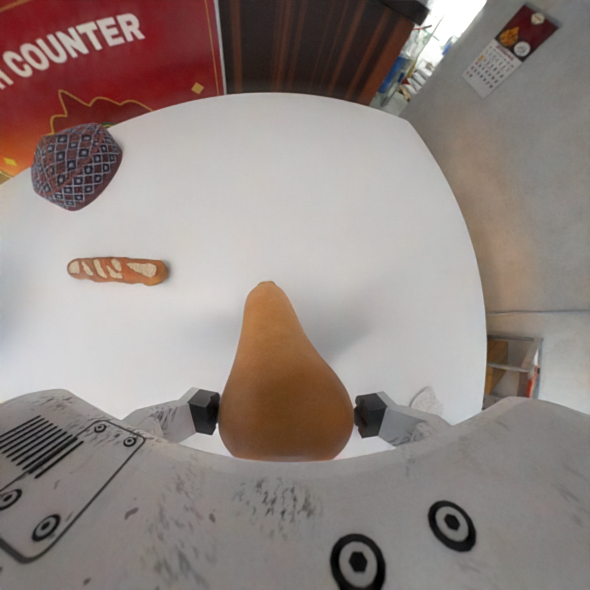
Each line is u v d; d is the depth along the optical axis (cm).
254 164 25.8
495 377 55.8
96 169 15.7
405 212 30.7
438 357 29.0
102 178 17.8
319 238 26.3
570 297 30.0
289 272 25.0
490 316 81.0
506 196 53.7
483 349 33.7
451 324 30.6
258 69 30.3
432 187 34.7
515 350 60.2
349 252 27.0
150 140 22.3
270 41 21.7
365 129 32.7
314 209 26.7
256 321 9.6
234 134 25.8
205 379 21.3
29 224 14.1
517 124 31.4
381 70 30.8
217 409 7.3
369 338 26.2
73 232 17.6
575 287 27.7
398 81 202.6
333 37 21.3
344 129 31.1
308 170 27.5
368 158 30.9
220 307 22.8
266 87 38.1
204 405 6.1
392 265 28.4
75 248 17.7
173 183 22.9
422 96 72.3
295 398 5.8
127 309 19.8
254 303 10.9
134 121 21.6
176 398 20.0
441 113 67.8
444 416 28.6
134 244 20.9
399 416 5.5
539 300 45.8
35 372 12.4
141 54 14.7
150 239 21.5
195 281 22.5
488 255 77.6
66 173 11.7
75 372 15.6
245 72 30.5
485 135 49.5
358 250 27.4
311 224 26.3
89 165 14.1
